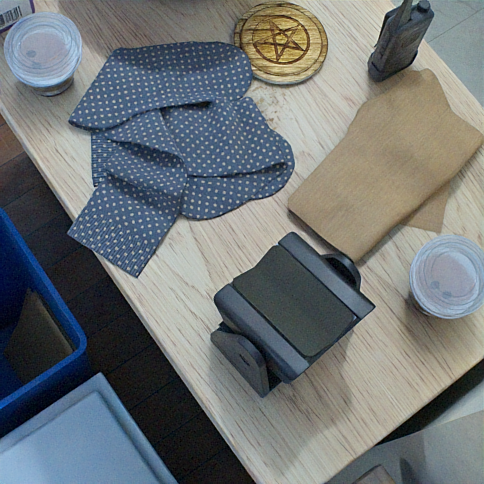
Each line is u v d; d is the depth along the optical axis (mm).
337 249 793
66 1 860
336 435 736
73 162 802
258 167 804
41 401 1308
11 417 1263
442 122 818
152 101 816
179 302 765
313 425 738
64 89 814
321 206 786
